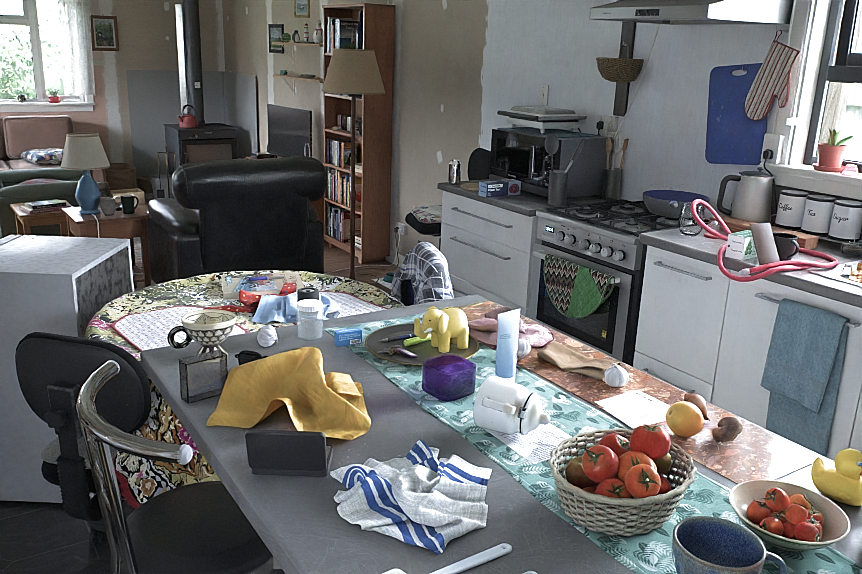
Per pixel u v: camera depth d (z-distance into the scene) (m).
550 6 4.137
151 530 1.563
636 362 3.114
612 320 3.213
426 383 1.639
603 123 3.874
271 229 4.661
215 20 8.396
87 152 4.476
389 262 5.949
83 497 1.986
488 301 2.190
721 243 2.868
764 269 2.539
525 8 4.306
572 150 3.701
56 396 1.909
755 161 3.213
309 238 4.860
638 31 3.661
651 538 1.142
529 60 4.333
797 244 2.595
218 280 2.797
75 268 2.540
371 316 2.033
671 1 2.984
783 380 2.518
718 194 3.151
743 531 1.043
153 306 2.500
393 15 5.433
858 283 2.405
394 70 5.563
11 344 2.550
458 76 4.918
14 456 2.670
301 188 4.636
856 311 2.331
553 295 3.406
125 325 2.329
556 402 1.573
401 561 1.072
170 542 1.527
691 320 2.856
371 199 5.728
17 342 2.547
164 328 2.319
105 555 2.480
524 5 4.309
